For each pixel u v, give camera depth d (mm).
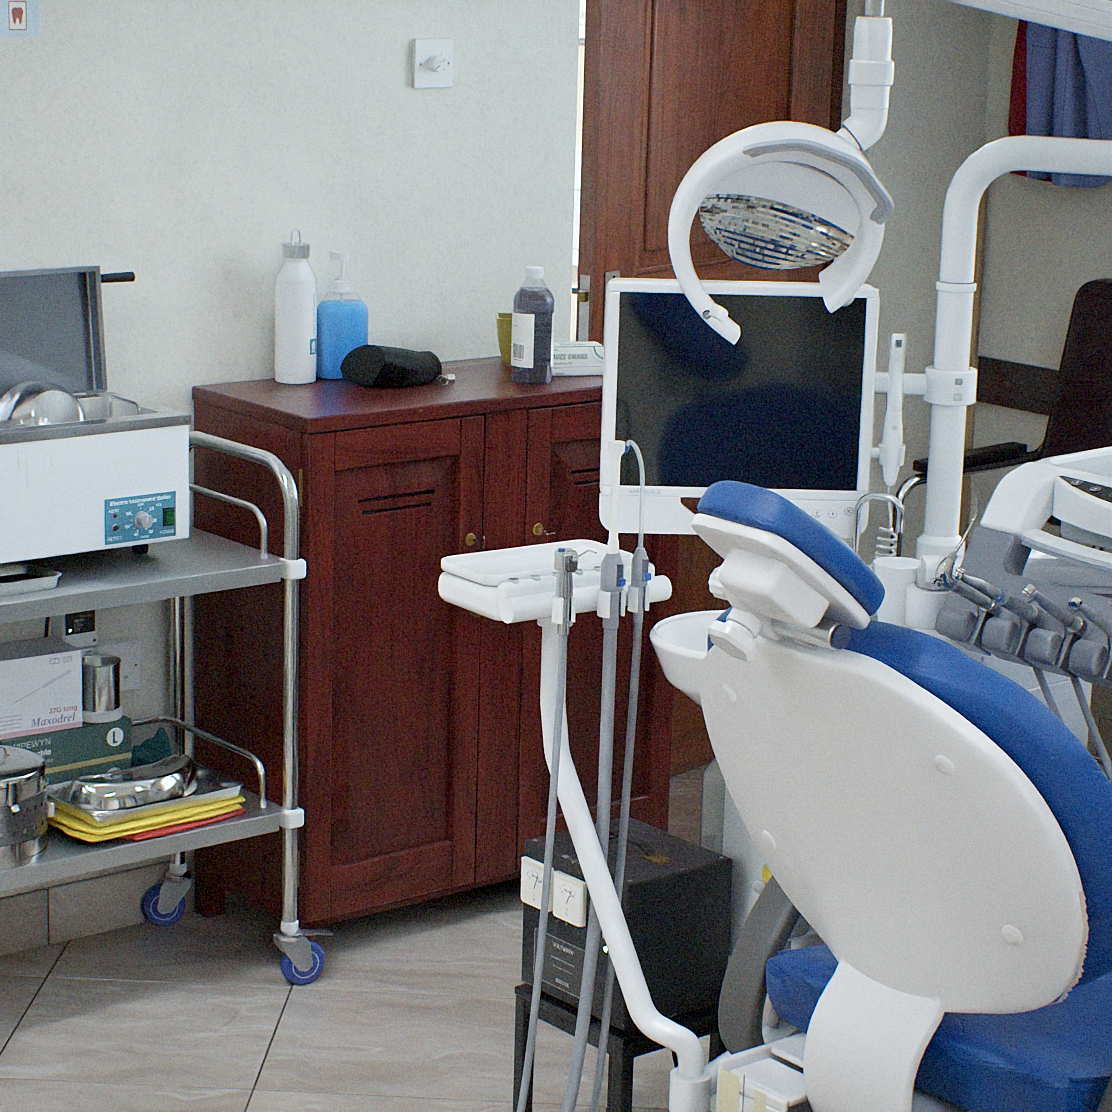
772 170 3568
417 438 4605
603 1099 4199
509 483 4749
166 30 4571
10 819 4198
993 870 3050
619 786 5056
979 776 2978
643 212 5370
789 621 3007
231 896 4977
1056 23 3543
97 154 4534
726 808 3929
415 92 4910
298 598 4453
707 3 5412
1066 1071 3159
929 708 2976
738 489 2974
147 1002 4519
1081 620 3436
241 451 4500
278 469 4426
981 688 2971
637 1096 4213
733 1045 3572
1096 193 5782
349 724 4634
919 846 3110
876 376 3886
